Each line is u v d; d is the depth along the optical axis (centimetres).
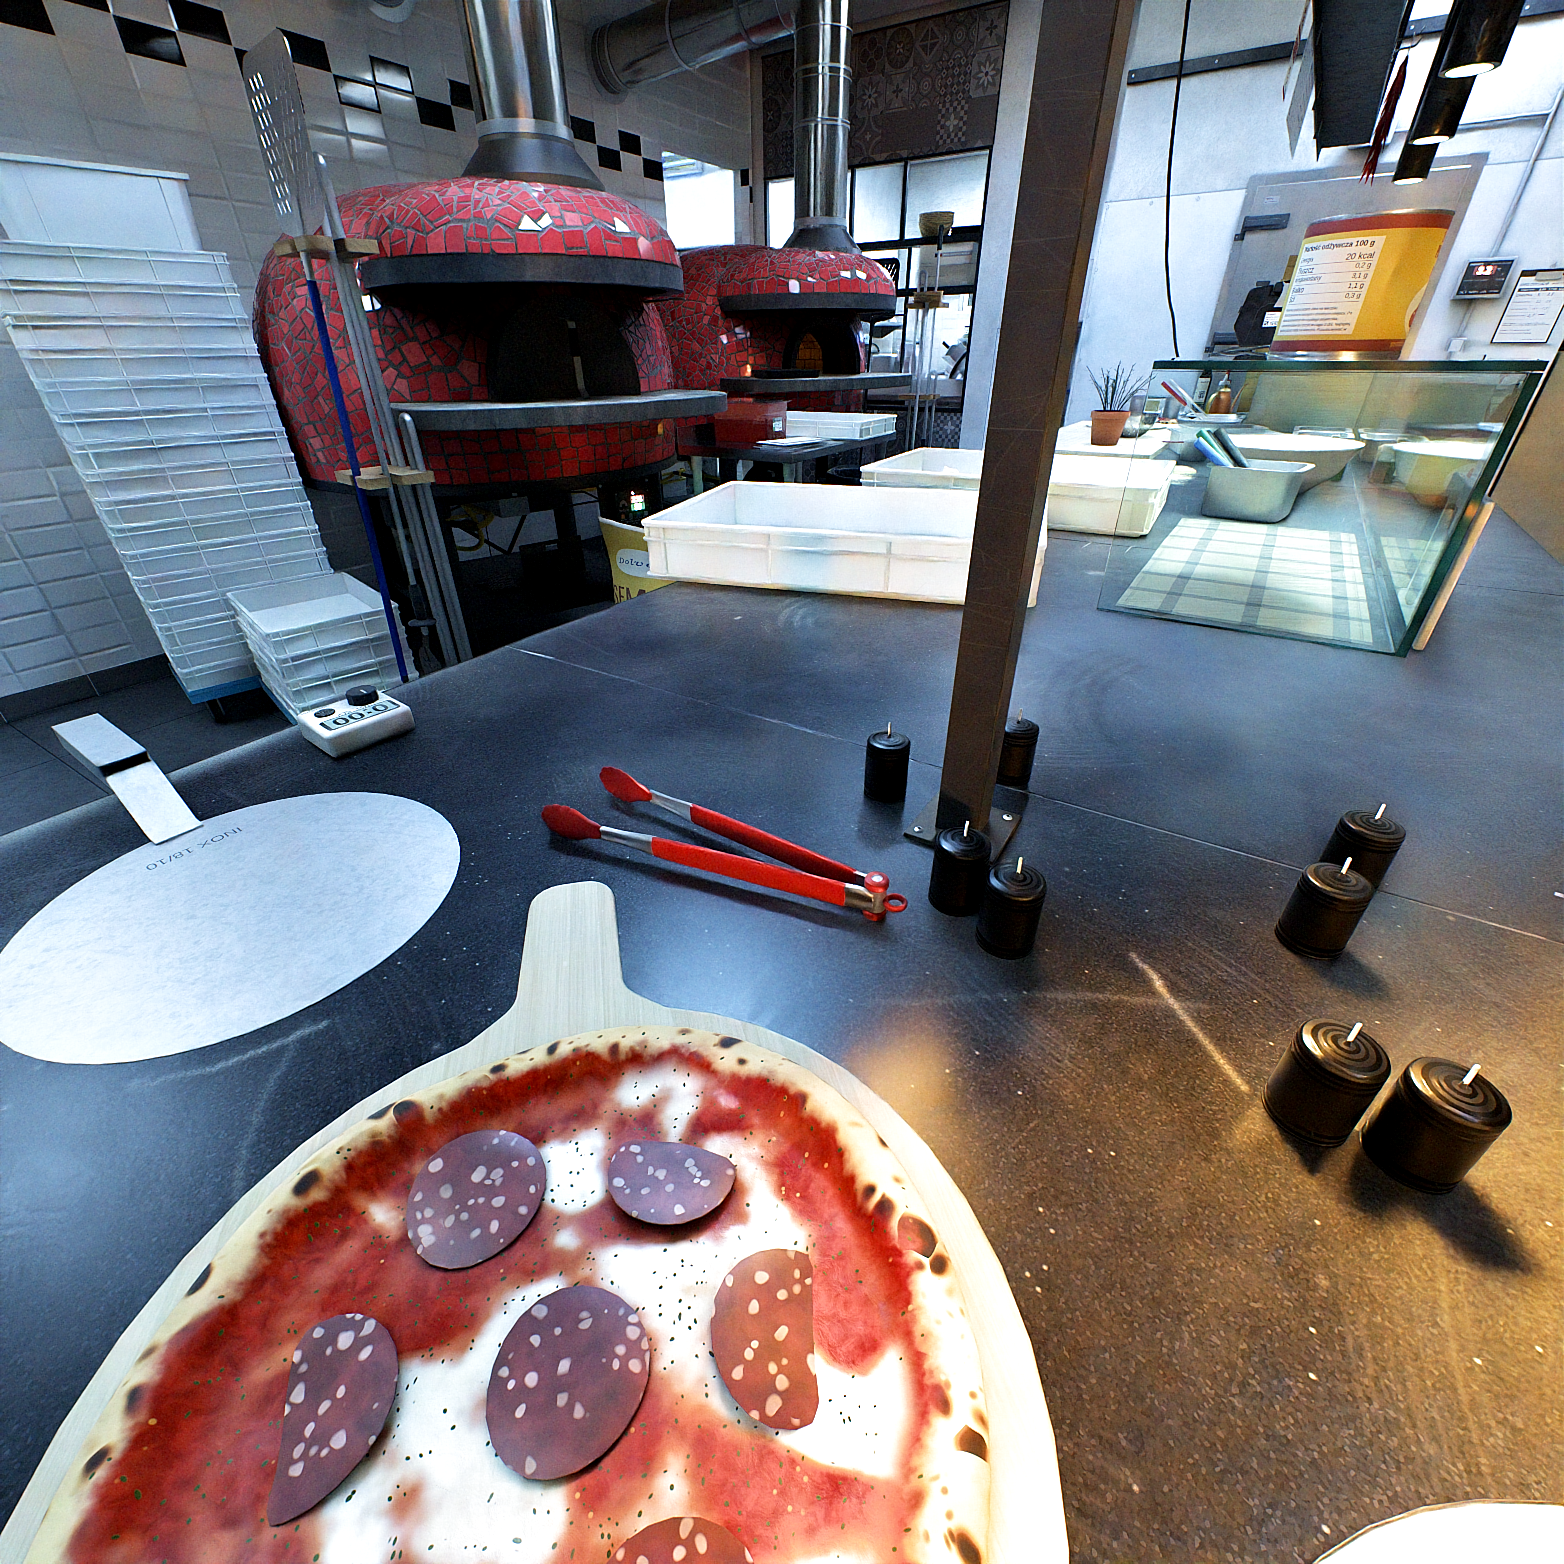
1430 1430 24.4
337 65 311.9
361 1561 21.0
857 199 772.1
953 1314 24.9
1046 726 69.6
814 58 338.6
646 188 462.4
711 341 394.6
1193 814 56.4
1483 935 44.7
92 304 213.0
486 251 200.4
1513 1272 28.5
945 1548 20.1
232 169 292.8
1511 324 369.9
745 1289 26.5
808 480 624.3
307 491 348.4
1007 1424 24.0
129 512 235.4
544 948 43.2
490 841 54.2
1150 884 49.2
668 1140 32.0
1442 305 380.3
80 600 290.8
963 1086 35.9
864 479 156.5
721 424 305.9
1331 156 378.2
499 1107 32.8
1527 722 69.3
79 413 218.9
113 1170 32.7
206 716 285.4
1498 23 137.2
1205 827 54.9
